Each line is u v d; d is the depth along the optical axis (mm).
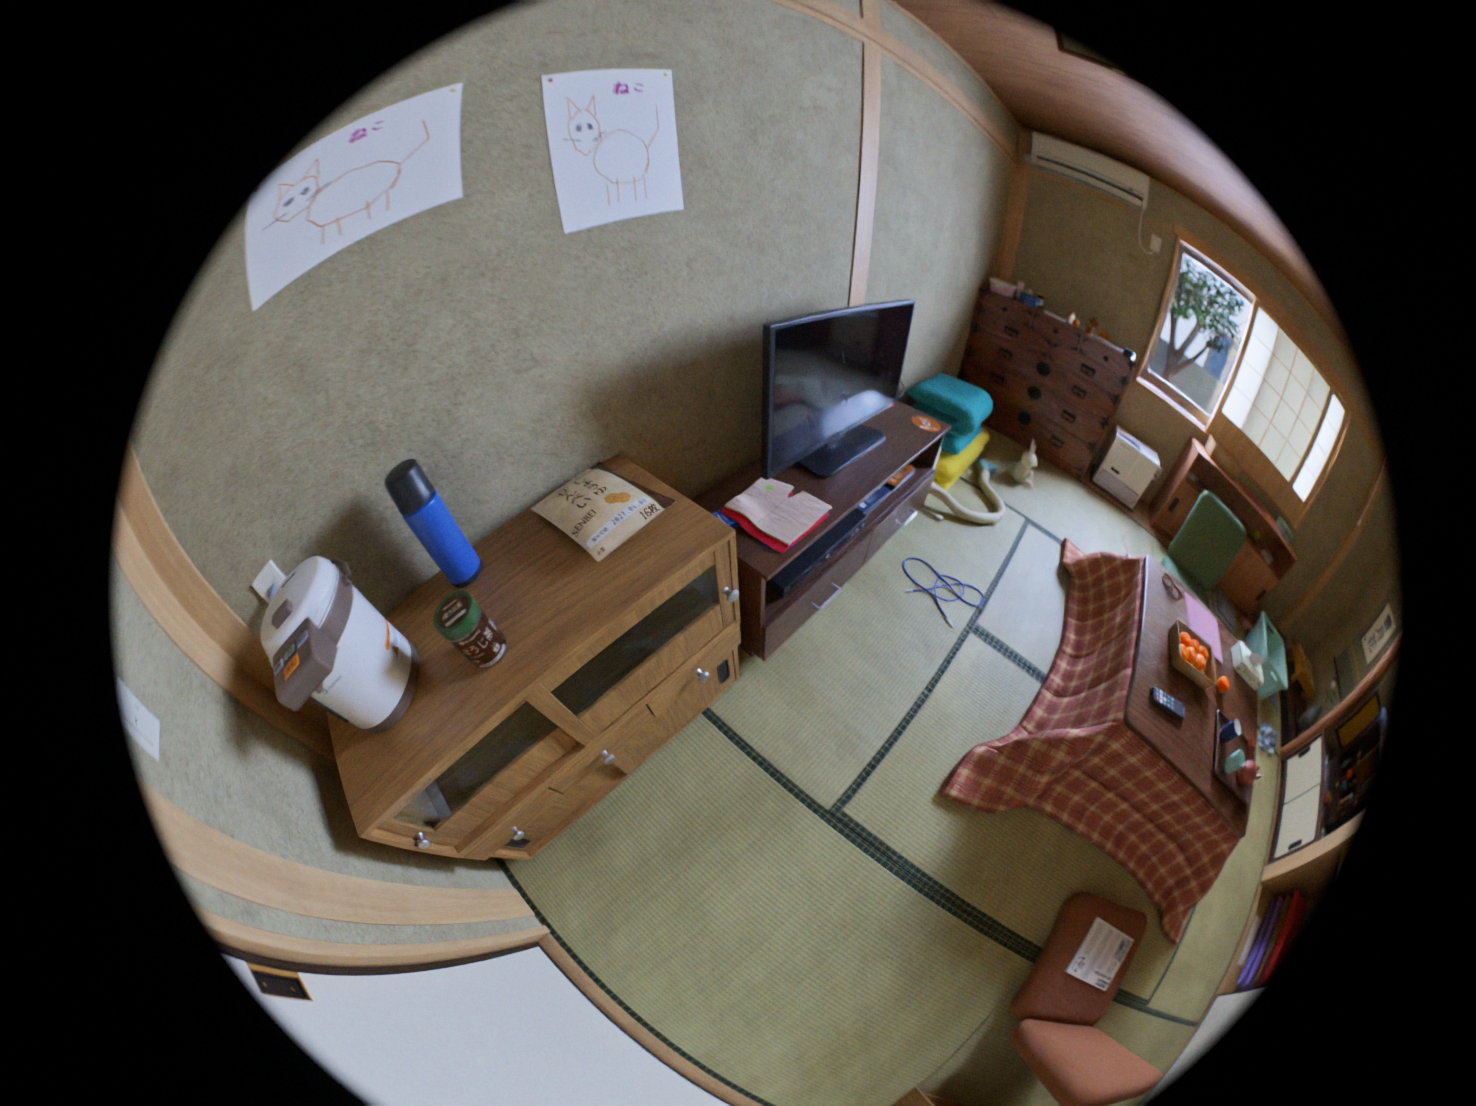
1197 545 1387
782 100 412
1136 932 534
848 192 760
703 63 251
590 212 450
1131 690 805
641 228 541
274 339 168
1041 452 2191
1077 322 1514
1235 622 1309
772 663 1332
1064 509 1873
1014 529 1746
